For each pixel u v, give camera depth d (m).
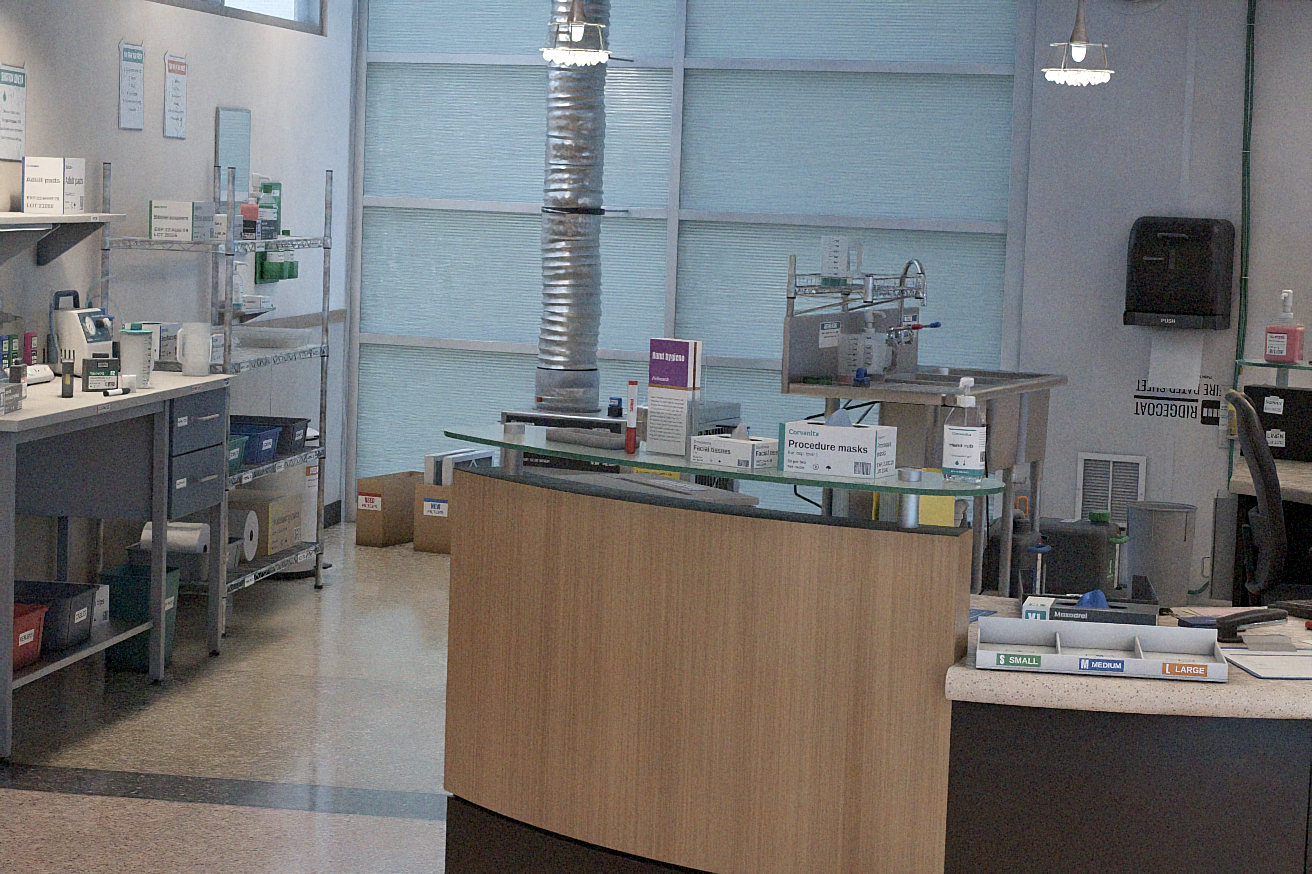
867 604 4.900
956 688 4.792
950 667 4.822
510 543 5.439
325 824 6.769
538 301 12.114
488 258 12.199
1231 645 5.173
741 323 11.736
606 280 11.977
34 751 7.475
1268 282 10.772
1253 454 7.672
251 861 6.384
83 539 9.382
